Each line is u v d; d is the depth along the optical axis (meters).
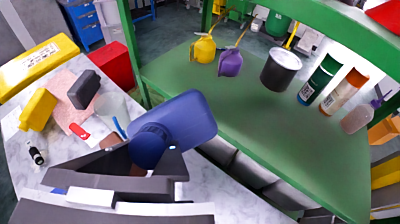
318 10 0.131
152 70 0.534
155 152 0.137
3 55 1.549
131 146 0.134
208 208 0.058
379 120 0.427
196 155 0.538
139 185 0.058
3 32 1.414
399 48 0.096
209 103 0.467
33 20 1.435
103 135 0.538
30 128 0.469
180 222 0.053
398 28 0.172
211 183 0.483
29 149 0.416
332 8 0.121
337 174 0.356
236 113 0.454
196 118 0.166
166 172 0.071
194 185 0.474
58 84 0.663
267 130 0.428
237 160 0.611
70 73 0.720
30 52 0.807
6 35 1.471
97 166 0.082
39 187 0.377
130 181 0.059
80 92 0.526
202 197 0.453
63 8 1.910
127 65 1.553
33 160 0.424
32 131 0.491
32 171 0.401
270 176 0.527
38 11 1.433
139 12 2.937
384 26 0.189
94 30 2.133
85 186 0.053
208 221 0.054
